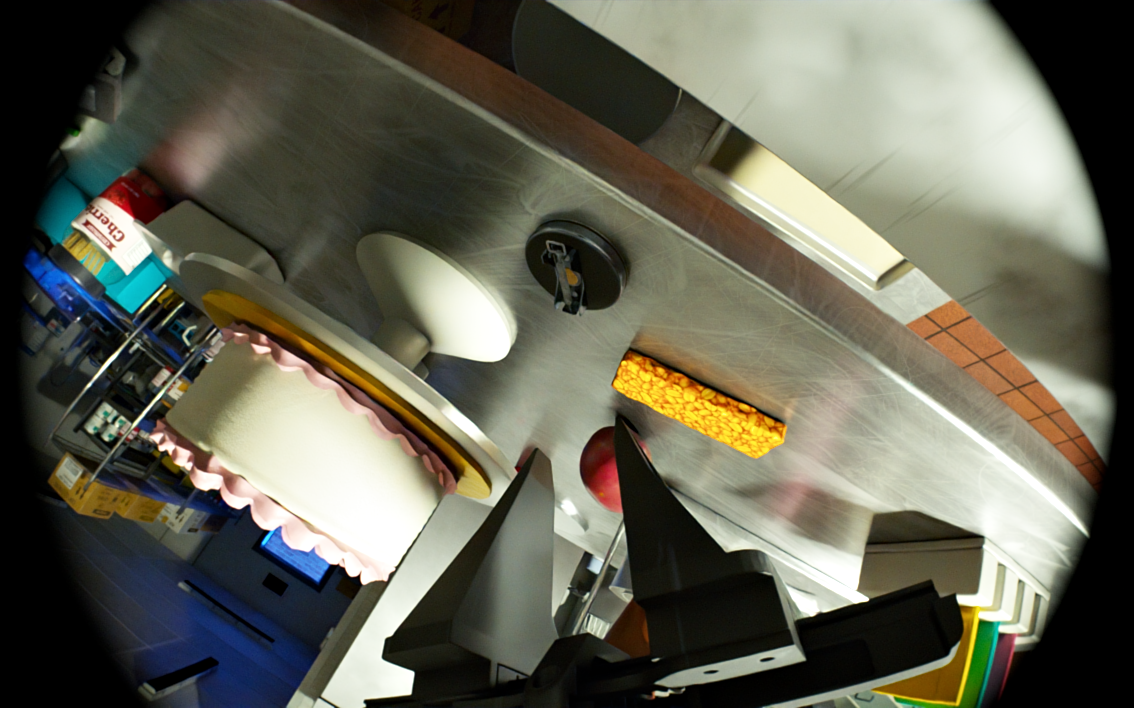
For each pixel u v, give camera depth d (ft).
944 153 0.532
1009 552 0.994
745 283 0.772
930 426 0.817
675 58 0.607
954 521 1.010
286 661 14.942
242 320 0.940
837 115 0.565
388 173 0.982
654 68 0.631
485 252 1.049
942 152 0.532
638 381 1.086
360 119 0.884
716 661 0.295
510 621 0.456
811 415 0.964
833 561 1.523
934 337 4.087
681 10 0.554
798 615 0.368
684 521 0.363
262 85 0.930
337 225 1.274
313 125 0.965
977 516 0.952
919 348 0.813
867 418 0.886
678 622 0.321
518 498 0.528
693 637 0.309
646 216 0.761
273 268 1.706
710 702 0.341
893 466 0.963
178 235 1.567
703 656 0.301
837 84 0.537
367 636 5.836
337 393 0.878
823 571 1.639
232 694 10.389
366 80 0.794
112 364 18.026
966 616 0.983
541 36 1.974
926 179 0.568
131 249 1.661
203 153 1.310
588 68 2.002
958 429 0.786
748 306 0.809
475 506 6.831
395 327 1.217
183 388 9.557
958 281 0.652
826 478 1.130
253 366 0.880
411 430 0.957
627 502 0.418
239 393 0.850
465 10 2.773
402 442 0.943
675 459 1.454
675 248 0.783
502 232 0.964
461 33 2.915
